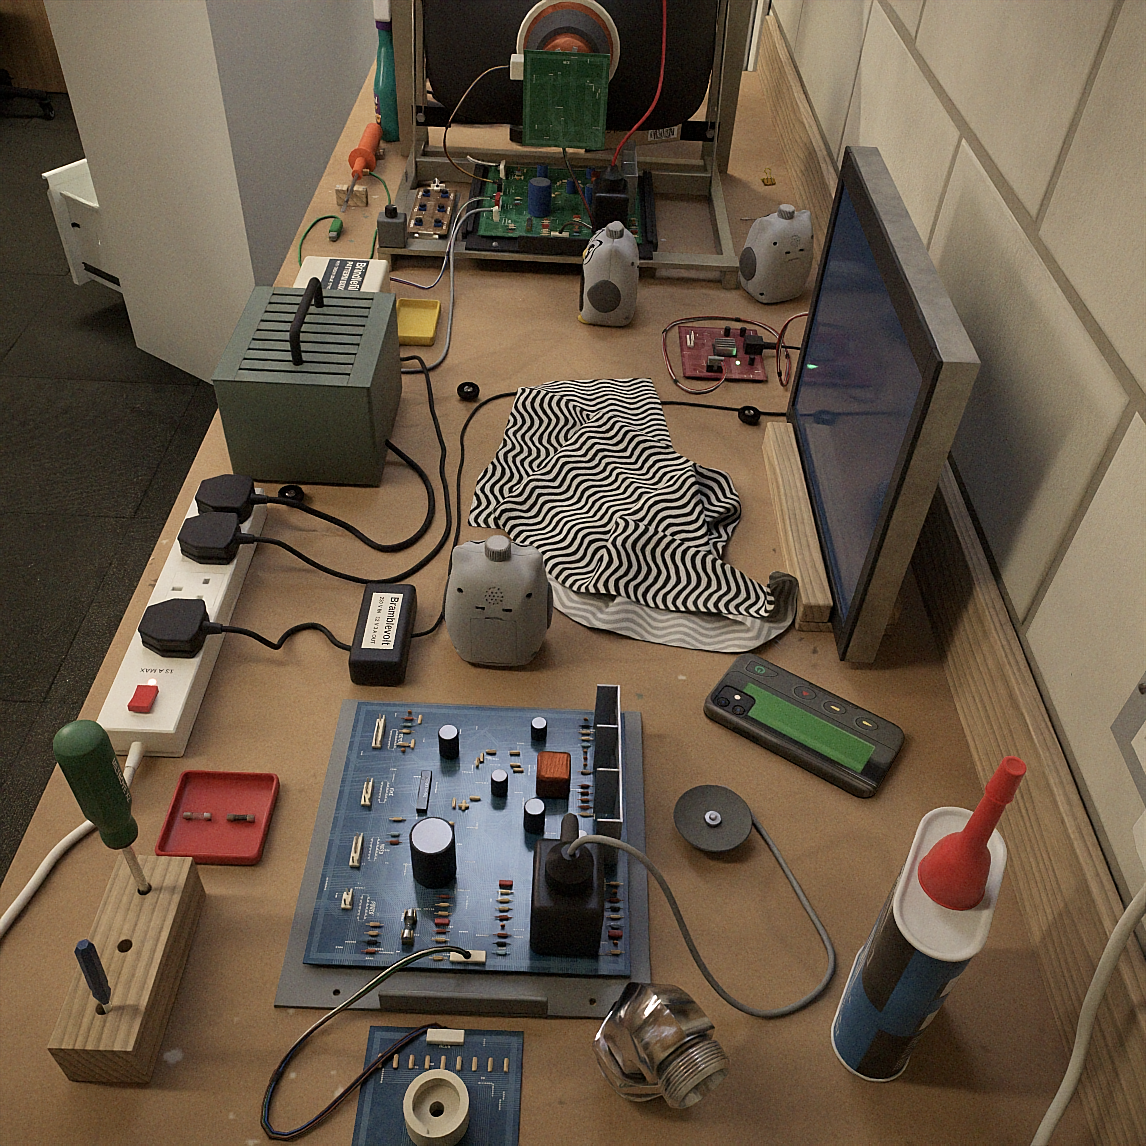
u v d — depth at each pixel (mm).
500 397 1224
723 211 1550
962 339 746
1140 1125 614
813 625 968
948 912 593
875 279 889
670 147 1779
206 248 2314
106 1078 658
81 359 2661
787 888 782
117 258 2536
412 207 1506
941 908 595
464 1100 640
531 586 863
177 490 2313
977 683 872
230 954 725
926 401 746
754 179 1701
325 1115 649
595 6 1359
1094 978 604
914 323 775
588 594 994
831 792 846
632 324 1356
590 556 1029
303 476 1082
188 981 711
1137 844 552
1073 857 703
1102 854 700
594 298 1304
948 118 1056
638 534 1013
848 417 952
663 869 789
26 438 2419
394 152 1710
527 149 1745
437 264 1447
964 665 901
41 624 2011
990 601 870
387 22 1636
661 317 1373
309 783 829
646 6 1399
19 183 3358
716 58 1594
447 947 696
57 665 1940
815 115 1639
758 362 1293
